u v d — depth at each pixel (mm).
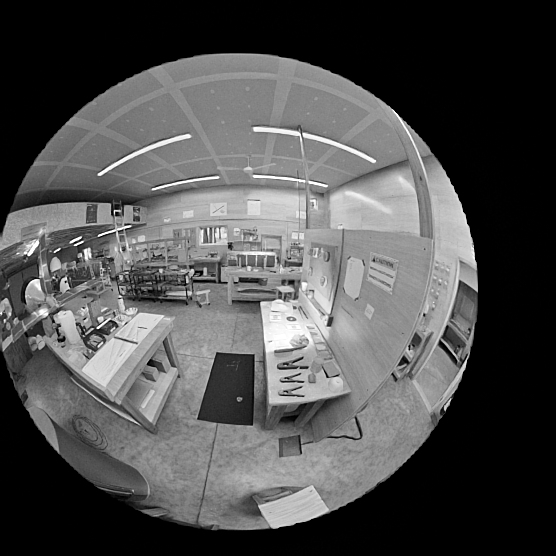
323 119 852
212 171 3507
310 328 1468
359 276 824
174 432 1034
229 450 905
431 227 187
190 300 4221
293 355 1141
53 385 757
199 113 1018
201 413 1316
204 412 1333
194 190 5030
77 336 939
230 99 757
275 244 5561
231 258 3817
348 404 676
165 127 1190
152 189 4024
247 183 4692
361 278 801
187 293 4087
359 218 2818
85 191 2194
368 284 726
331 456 626
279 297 3859
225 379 1824
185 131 1444
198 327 3002
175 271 3864
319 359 941
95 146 815
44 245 891
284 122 1202
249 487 479
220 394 1592
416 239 299
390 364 437
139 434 881
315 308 1403
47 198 1021
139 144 1427
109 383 664
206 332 2852
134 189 3715
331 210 4257
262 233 5463
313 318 1649
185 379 1787
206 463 739
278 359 1113
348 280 967
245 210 5207
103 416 888
